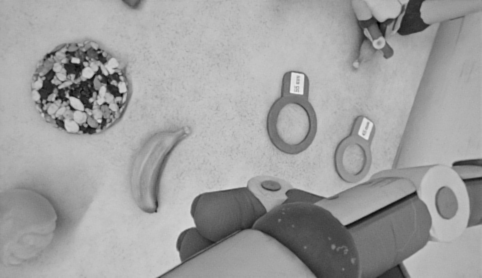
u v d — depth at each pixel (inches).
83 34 16.89
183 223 19.01
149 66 18.19
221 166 19.88
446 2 22.07
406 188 2.92
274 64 21.22
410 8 23.86
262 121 20.92
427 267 21.61
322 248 2.38
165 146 17.68
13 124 15.76
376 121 24.62
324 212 2.60
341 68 23.31
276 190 4.08
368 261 2.59
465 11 21.53
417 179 2.99
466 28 26.31
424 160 24.61
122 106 17.36
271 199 3.95
